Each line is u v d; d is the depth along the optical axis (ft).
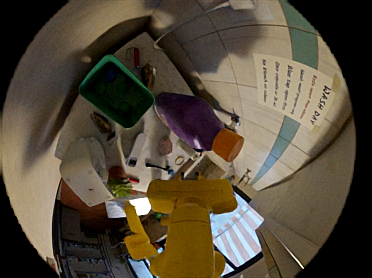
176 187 0.701
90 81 0.502
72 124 0.653
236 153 0.580
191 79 1.271
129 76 0.657
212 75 0.890
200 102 0.592
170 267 0.178
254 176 2.427
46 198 0.528
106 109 0.665
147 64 0.742
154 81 0.883
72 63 0.293
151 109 1.099
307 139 0.373
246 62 0.475
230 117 1.327
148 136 1.247
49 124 0.423
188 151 1.379
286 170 0.892
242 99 0.853
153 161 1.486
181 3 0.236
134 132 1.120
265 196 1.715
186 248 0.253
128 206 1.958
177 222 0.396
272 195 1.267
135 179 1.443
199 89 1.366
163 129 1.317
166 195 0.640
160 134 1.329
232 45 0.426
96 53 0.488
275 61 0.281
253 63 0.436
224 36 0.394
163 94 0.942
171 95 0.821
